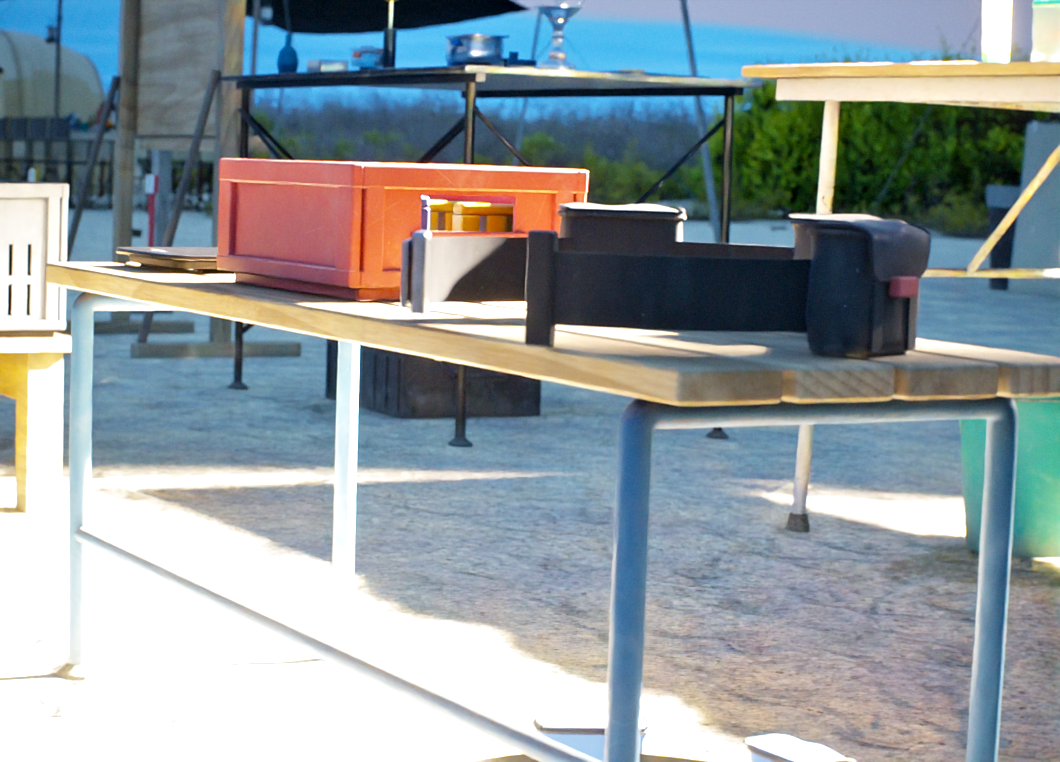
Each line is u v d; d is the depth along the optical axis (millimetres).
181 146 7231
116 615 3031
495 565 3520
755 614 3191
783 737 2099
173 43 7245
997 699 1795
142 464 4501
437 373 5421
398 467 4592
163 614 3052
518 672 2785
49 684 2618
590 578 3435
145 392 5831
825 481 4581
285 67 5858
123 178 7533
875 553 3729
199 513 3920
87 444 2637
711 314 1665
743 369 1577
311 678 2712
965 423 3765
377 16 24710
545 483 4434
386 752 2384
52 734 2393
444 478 4457
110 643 2856
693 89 5298
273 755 2353
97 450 4683
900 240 1698
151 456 4623
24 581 3239
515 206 2213
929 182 26946
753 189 27840
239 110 5920
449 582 3366
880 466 4839
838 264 1676
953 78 3506
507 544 3716
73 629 2650
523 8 23844
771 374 1587
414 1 24067
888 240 1683
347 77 5389
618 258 1661
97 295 2628
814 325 1688
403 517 3959
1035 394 1698
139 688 2622
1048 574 3564
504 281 1959
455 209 2253
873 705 2656
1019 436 3676
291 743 2405
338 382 2787
